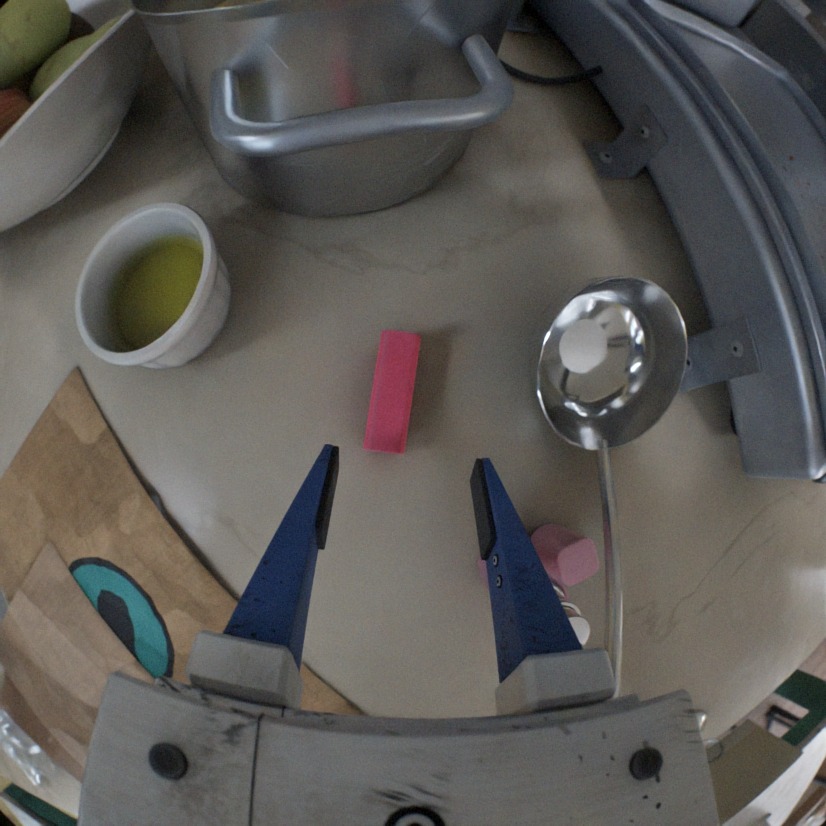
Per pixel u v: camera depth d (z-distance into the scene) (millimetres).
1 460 146
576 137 196
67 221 163
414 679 158
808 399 119
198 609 149
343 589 160
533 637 74
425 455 169
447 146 151
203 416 162
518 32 206
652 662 168
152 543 149
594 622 168
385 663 158
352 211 170
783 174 130
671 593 173
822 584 186
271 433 164
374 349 172
